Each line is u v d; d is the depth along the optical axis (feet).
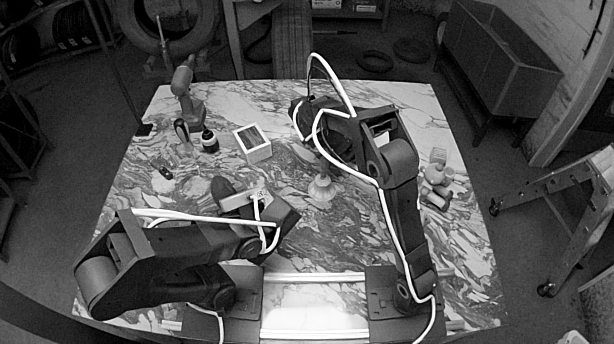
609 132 6.045
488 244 2.522
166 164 3.109
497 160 6.503
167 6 10.660
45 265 4.850
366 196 2.860
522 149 6.646
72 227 5.432
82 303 2.161
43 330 1.928
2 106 4.767
